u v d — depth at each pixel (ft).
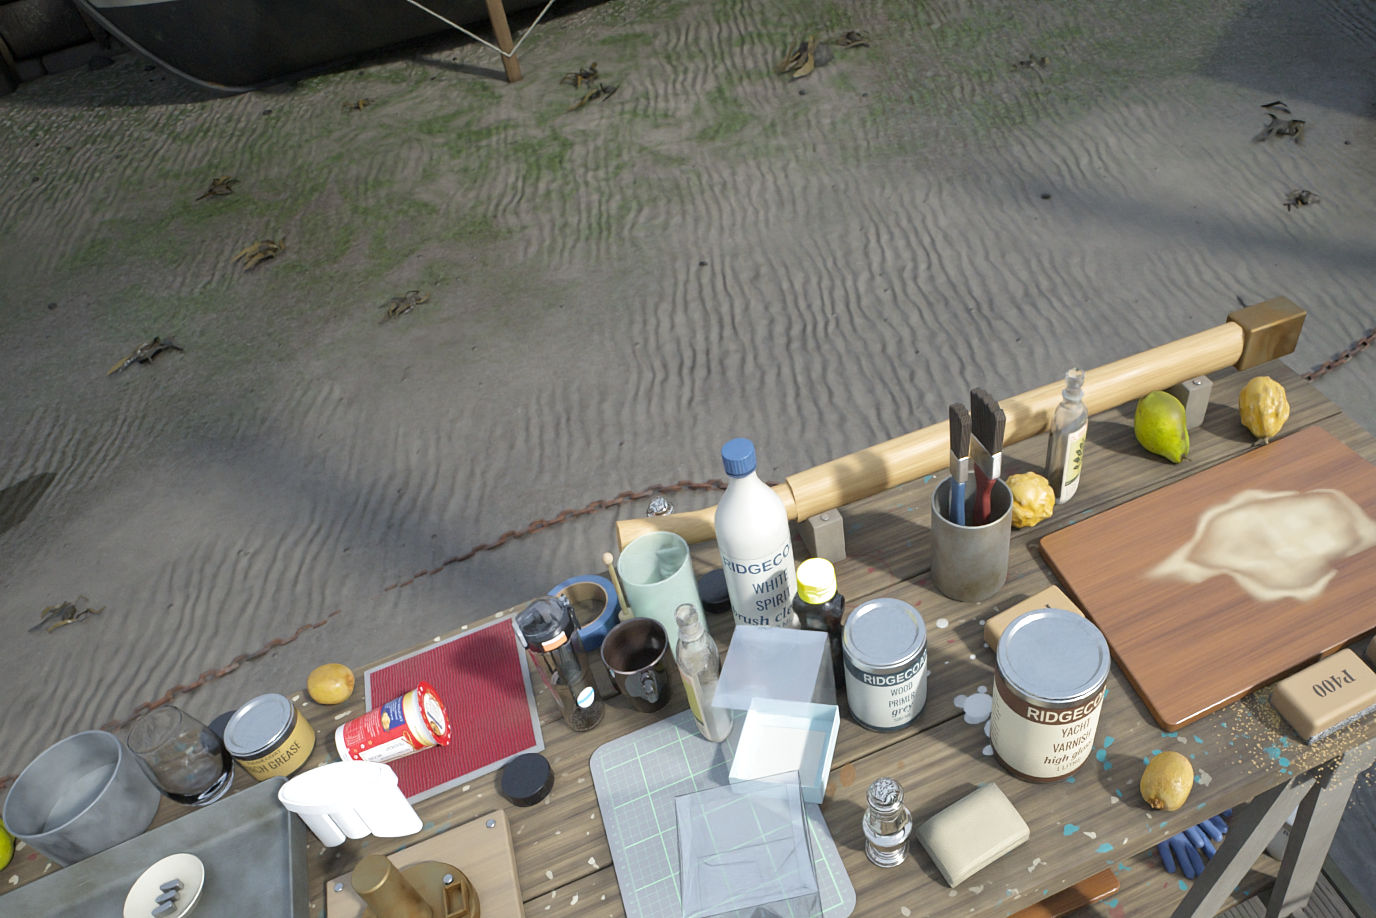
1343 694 2.802
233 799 2.989
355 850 2.981
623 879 2.800
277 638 12.336
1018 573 3.405
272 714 3.153
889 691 2.858
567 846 2.903
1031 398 3.530
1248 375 3.998
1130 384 3.616
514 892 2.754
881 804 2.527
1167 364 3.628
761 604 3.056
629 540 3.200
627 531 3.195
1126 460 3.730
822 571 2.809
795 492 3.354
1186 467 3.668
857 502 3.741
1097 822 2.753
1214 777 2.801
